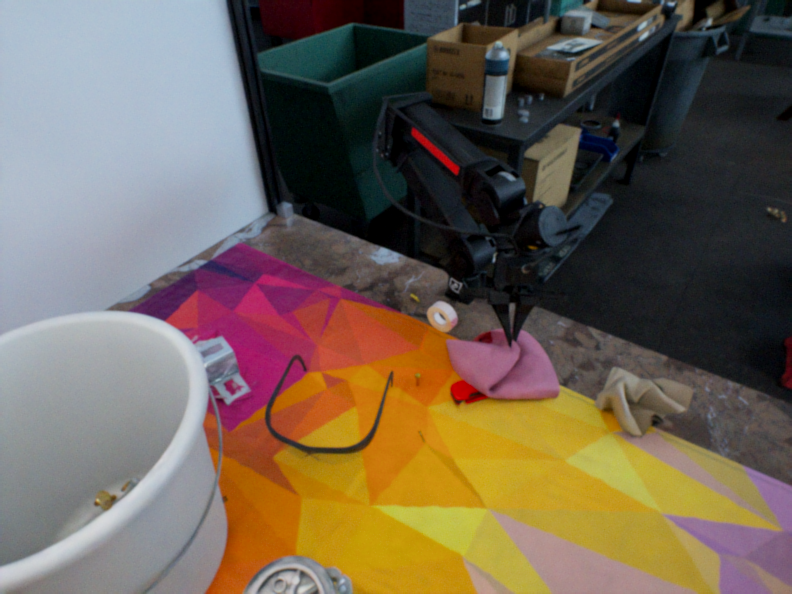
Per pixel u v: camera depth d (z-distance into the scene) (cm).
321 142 228.3
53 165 84.3
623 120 325.2
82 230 92.0
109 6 82.9
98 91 86.0
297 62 251.3
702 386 82.6
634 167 309.5
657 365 86.3
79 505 68.0
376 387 84.2
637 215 288.1
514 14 470.0
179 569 52.4
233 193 117.4
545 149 193.4
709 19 281.7
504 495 69.2
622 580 60.6
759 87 441.9
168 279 108.3
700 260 254.4
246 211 122.6
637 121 319.5
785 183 311.7
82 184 89.2
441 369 86.8
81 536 38.1
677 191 307.6
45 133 81.7
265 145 116.2
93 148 88.6
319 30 529.0
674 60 291.2
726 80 457.9
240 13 99.3
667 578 60.7
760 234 270.4
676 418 78.1
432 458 73.8
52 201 86.2
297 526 66.7
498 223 80.6
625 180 314.8
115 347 59.3
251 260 112.7
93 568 42.4
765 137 363.2
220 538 61.1
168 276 109.1
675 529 65.1
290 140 242.0
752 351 206.7
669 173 325.5
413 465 73.0
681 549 63.2
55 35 78.2
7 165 79.0
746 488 69.0
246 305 101.0
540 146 195.7
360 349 90.9
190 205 109.0
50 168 84.1
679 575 60.9
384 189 80.7
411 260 111.2
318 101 208.6
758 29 488.7
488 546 64.1
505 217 80.9
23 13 74.0
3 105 75.9
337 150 225.6
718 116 394.9
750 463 72.0
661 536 64.4
